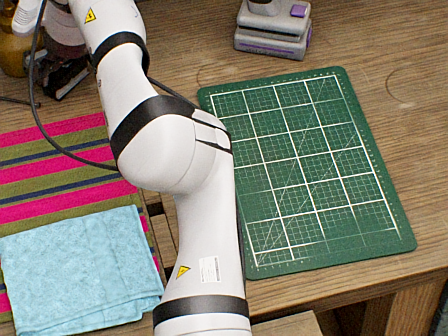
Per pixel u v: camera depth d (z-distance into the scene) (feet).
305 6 4.510
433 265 3.814
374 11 4.854
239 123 4.339
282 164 4.170
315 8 4.881
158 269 3.819
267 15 4.502
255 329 3.639
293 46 4.547
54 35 3.887
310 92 4.461
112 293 3.691
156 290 3.724
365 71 4.564
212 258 2.726
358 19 4.816
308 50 4.672
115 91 2.910
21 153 4.251
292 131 4.298
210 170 2.849
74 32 3.823
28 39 4.454
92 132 4.326
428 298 4.281
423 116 4.359
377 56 4.632
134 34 3.053
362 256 3.836
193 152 2.783
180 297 2.643
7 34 4.431
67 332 3.603
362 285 3.760
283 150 4.224
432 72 4.549
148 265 3.795
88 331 3.620
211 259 2.723
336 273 3.800
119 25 3.070
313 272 3.805
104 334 3.640
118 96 2.891
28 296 3.676
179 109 2.794
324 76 4.530
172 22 4.834
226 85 4.505
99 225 3.908
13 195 4.092
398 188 4.081
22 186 4.124
